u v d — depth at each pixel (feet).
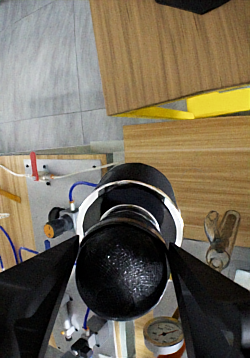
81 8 4.281
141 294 0.364
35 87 5.274
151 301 0.379
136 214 0.497
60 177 1.592
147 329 1.161
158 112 2.122
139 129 1.363
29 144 5.733
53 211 1.603
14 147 6.059
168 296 1.452
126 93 1.466
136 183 0.543
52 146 5.341
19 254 2.110
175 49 1.265
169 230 0.566
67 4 4.425
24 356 0.275
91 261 0.390
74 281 1.785
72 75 4.682
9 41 5.496
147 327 1.137
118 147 3.593
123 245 0.389
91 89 4.512
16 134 5.921
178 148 1.266
